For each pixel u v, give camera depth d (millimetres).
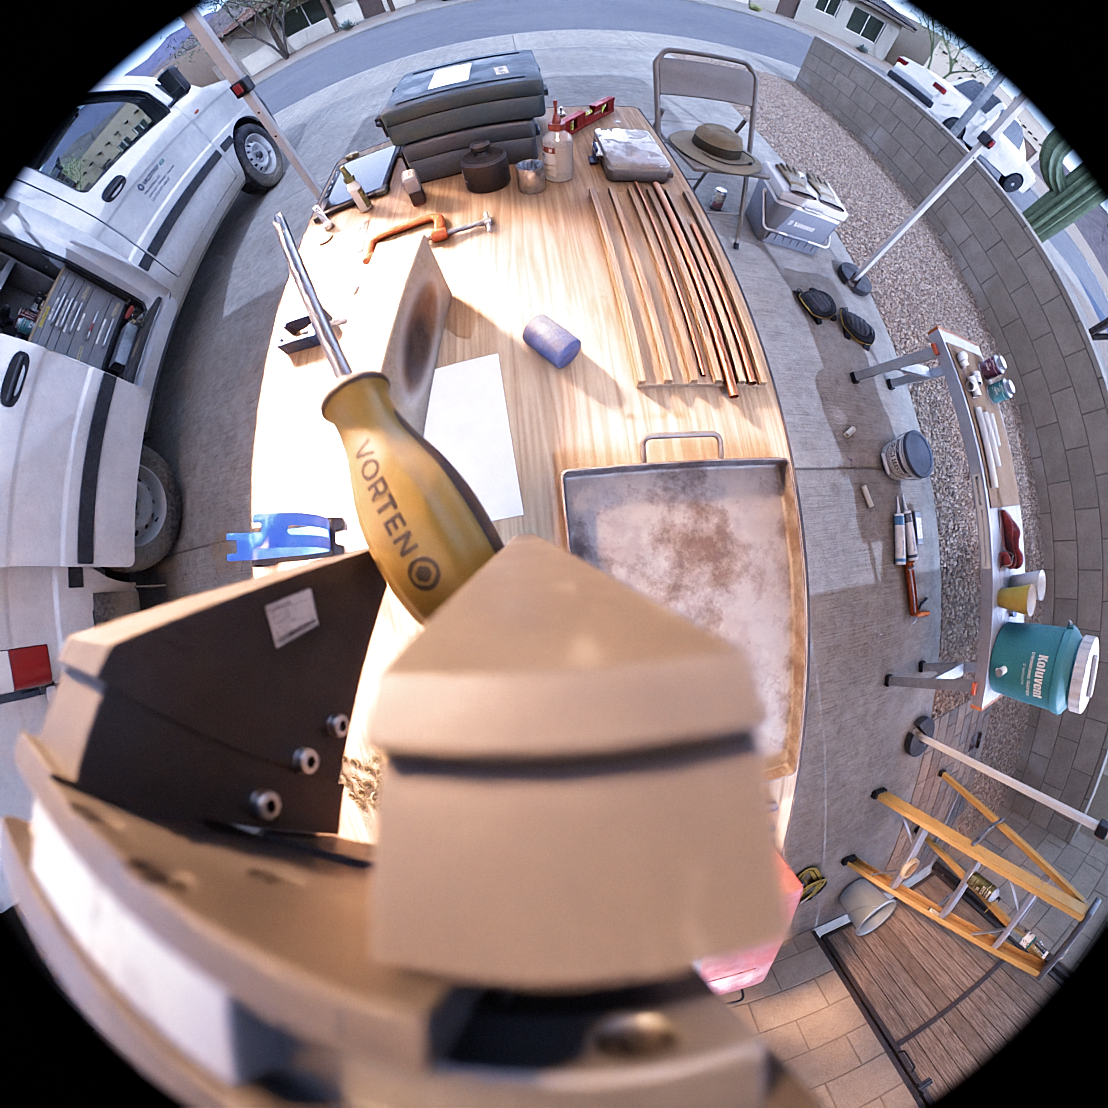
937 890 776
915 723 1012
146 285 682
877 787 1033
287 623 62
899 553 1012
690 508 366
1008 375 967
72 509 501
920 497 1039
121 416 680
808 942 949
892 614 1046
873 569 1054
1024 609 430
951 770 997
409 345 307
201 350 1229
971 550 1011
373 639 385
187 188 571
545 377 378
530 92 235
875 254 826
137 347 776
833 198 722
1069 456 636
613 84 1122
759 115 1067
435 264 316
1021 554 477
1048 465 825
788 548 359
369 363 269
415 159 333
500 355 380
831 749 1055
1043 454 850
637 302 364
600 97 1125
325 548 335
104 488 645
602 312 375
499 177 359
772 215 907
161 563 1223
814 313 1036
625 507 369
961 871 548
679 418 370
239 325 1211
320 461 390
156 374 923
